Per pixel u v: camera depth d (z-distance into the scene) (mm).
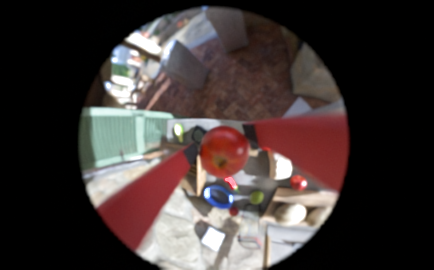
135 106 4481
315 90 421
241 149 65
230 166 70
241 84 1020
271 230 247
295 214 162
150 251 123
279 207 223
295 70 505
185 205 433
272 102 867
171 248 165
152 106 2556
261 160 288
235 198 371
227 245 209
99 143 378
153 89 2442
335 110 199
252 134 63
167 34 1555
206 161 76
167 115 1056
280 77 723
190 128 444
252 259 131
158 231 223
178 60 712
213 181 424
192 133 417
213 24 463
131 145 720
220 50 1022
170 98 1877
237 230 282
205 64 1227
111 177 414
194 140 417
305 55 270
